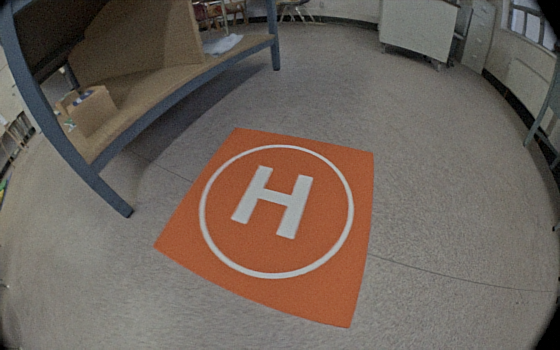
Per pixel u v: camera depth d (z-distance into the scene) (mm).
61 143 247
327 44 1534
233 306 329
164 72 637
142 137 766
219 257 392
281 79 978
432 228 374
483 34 991
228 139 654
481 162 477
